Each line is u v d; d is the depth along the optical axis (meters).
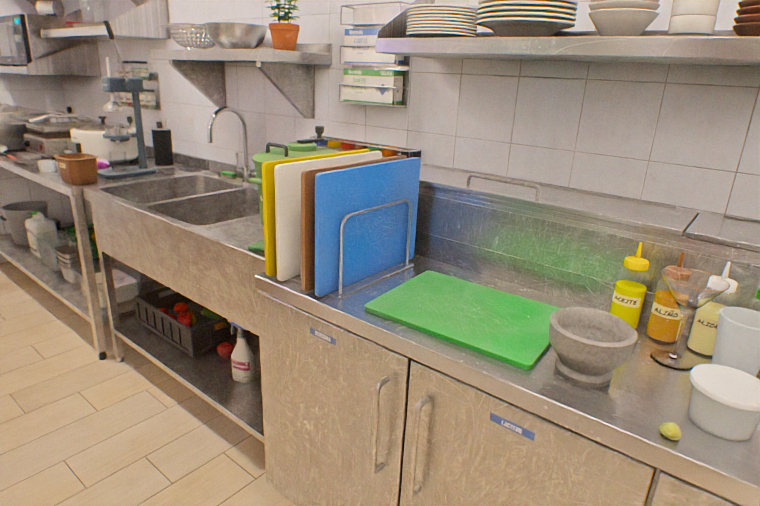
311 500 1.423
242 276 1.538
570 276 1.243
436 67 1.676
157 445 1.930
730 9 1.152
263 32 2.015
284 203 1.219
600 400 0.861
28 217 3.283
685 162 1.285
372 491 1.235
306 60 1.851
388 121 1.854
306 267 1.201
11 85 3.389
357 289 1.258
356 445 1.231
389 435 1.146
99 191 2.116
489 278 1.374
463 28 1.388
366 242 1.287
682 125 1.270
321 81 2.018
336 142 1.965
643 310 1.151
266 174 1.212
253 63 2.253
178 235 1.720
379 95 1.767
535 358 0.960
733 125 1.202
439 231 1.462
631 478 0.800
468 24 1.390
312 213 1.172
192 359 2.155
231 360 2.161
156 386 2.288
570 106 1.434
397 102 1.762
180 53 2.079
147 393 2.236
